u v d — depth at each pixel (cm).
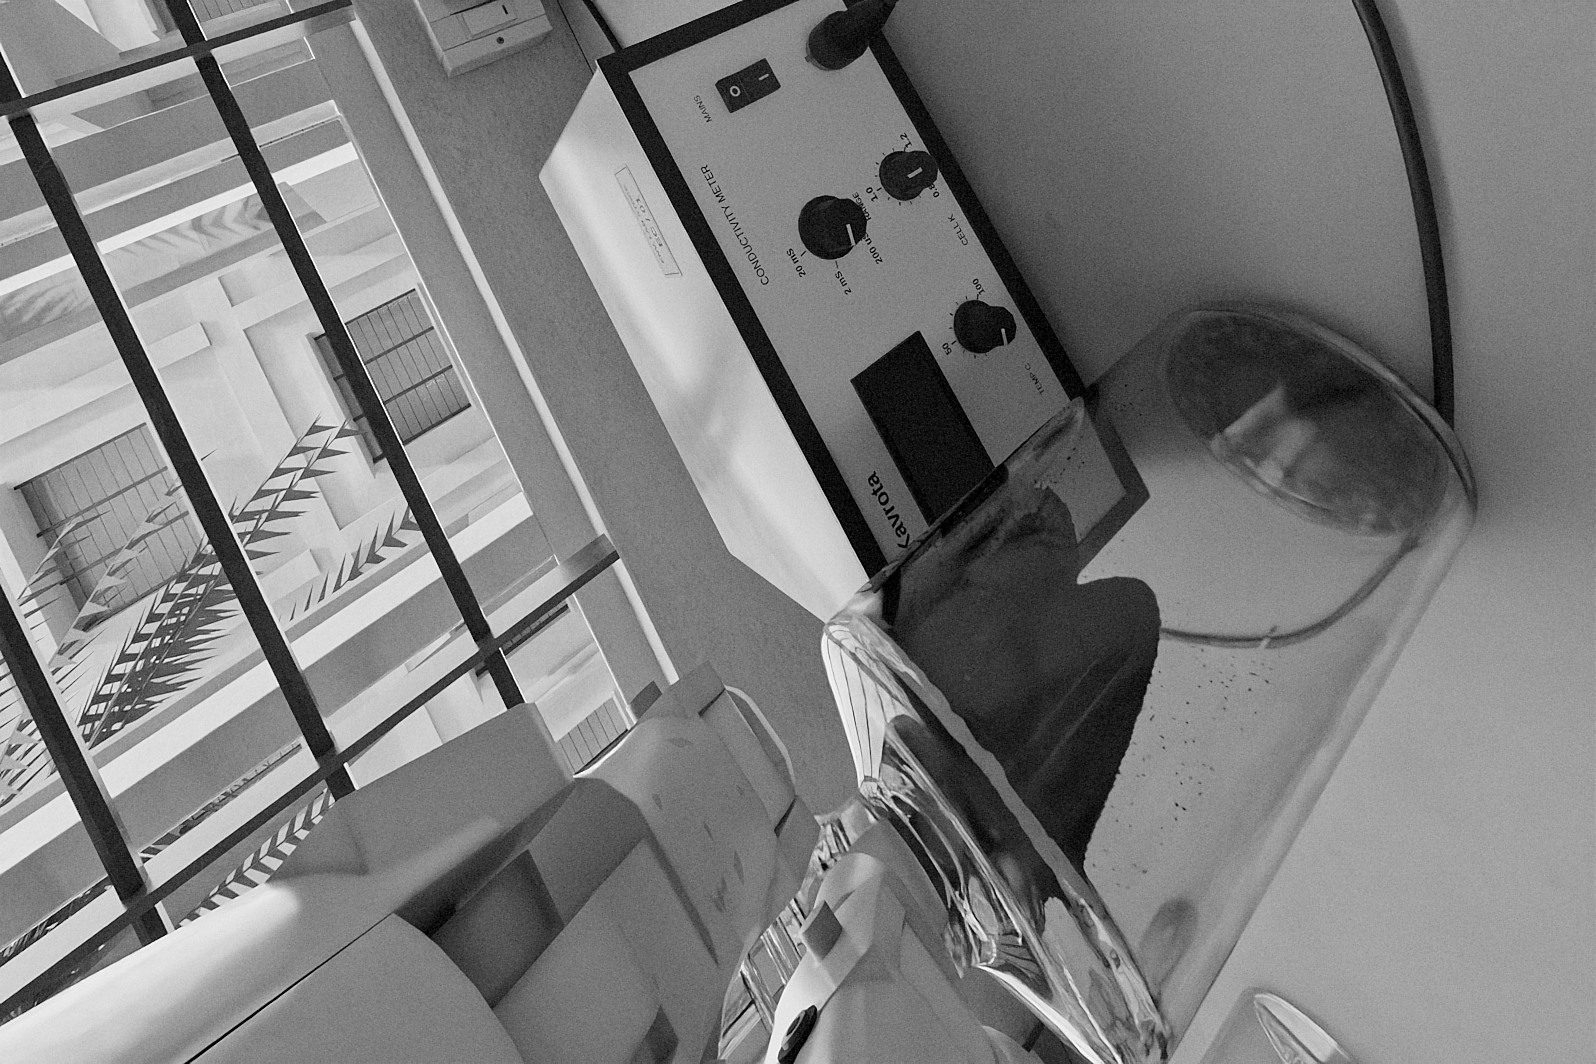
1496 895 23.0
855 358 24.9
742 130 25.9
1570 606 18.1
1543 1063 24.1
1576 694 18.8
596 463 60.0
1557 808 20.4
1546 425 17.0
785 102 26.8
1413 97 16.6
